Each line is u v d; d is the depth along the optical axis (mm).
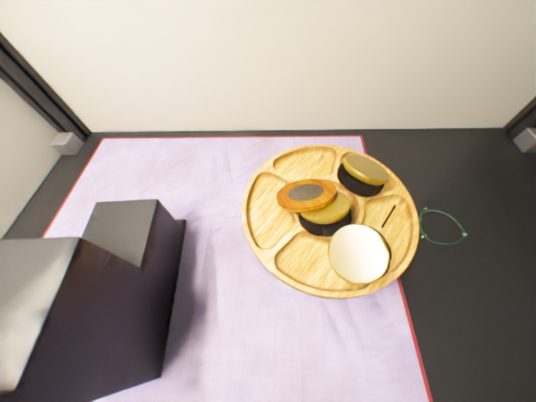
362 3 337
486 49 383
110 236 285
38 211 452
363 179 363
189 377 298
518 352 297
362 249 304
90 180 488
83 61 425
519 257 362
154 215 303
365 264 298
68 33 386
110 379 207
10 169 435
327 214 325
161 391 291
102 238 284
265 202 420
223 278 364
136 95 482
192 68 429
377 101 473
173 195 457
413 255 371
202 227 415
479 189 433
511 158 469
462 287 342
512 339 305
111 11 357
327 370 295
